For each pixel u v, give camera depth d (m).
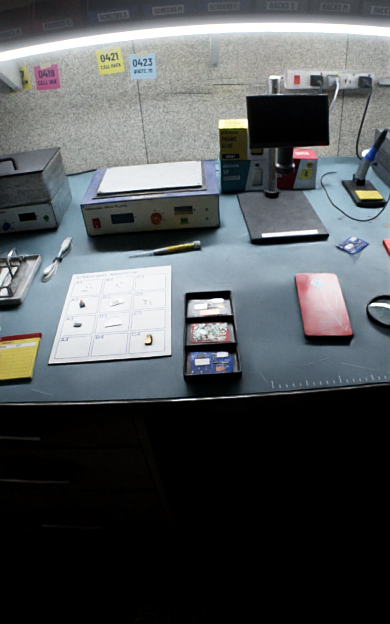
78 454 0.744
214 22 0.820
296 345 0.651
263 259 0.830
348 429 1.374
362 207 0.979
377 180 1.097
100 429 0.687
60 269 0.847
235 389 0.594
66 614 0.965
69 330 0.702
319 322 0.672
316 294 0.726
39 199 0.920
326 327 0.663
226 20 0.817
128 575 1.052
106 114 1.157
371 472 1.244
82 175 1.224
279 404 0.597
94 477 0.806
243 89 1.121
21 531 1.044
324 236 0.872
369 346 0.638
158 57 1.055
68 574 1.053
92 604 0.989
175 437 1.140
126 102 1.136
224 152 1.002
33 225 0.964
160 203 0.879
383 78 1.075
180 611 0.973
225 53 1.052
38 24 0.804
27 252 0.909
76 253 0.889
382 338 0.649
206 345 0.646
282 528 1.137
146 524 0.981
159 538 1.054
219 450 1.351
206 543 1.118
